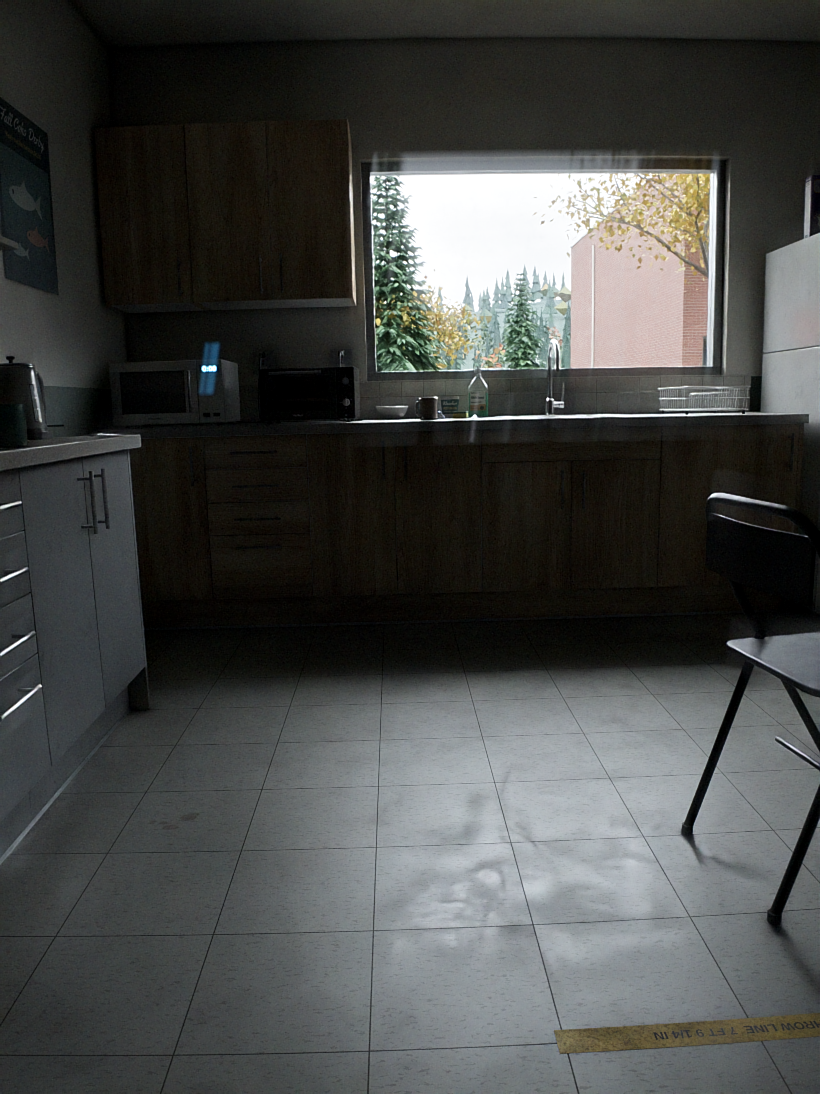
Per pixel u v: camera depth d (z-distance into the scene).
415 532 3.606
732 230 3.962
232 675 3.064
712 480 3.593
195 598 3.637
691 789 2.072
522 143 3.871
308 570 3.626
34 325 2.949
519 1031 1.274
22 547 1.819
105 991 1.379
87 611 2.200
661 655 3.177
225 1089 1.169
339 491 3.567
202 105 3.808
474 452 3.549
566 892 1.648
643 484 3.590
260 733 2.509
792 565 1.444
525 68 3.810
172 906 1.627
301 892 1.671
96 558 2.279
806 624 3.548
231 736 2.490
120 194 3.561
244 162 3.550
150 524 3.574
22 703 1.700
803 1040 1.226
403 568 3.633
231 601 3.709
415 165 3.935
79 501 2.164
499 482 3.575
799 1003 1.306
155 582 3.620
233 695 2.849
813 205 3.586
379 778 2.187
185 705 2.760
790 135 3.886
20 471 1.817
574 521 3.613
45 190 3.041
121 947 1.498
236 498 3.562
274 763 2.293
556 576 3.655
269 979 1.409
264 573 3.624
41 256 3.005
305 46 3.771
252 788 2.143
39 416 2.359
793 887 1.631
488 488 3.579
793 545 1.438
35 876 1.736
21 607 1.805
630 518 3.616
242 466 3.538
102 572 2.324
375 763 2.280
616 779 2.142
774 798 2.006
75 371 3.339
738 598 1.793
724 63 3.821
